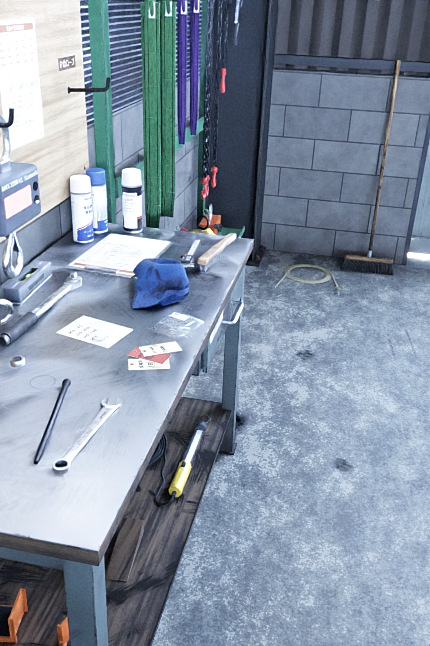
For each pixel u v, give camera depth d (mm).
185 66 2704
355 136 4190
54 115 1963
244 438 2707
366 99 4081
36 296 1800
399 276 4307
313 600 2010
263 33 3883
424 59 4010
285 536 2236
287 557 2155
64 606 1717
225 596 2010
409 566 2143
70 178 2100
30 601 1727
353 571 2115
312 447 2671
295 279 4176
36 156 1885
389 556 2177
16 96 1736
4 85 1672
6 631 1629
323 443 2698
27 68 1773
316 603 2001
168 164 2685
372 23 3988
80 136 2163
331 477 2513
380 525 2299
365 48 4041
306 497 2409
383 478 2520
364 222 4421
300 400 2971
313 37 4091
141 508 2040
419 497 2434
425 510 2375
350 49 4088
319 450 2656
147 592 1764
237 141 4193
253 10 3841
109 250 2116
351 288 4107
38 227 2078
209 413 2502
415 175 4217
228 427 2565
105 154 2392
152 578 1805
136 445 1239
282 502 2381
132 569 1830
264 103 3936
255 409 2895
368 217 4400
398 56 4045
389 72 4090
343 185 4342
